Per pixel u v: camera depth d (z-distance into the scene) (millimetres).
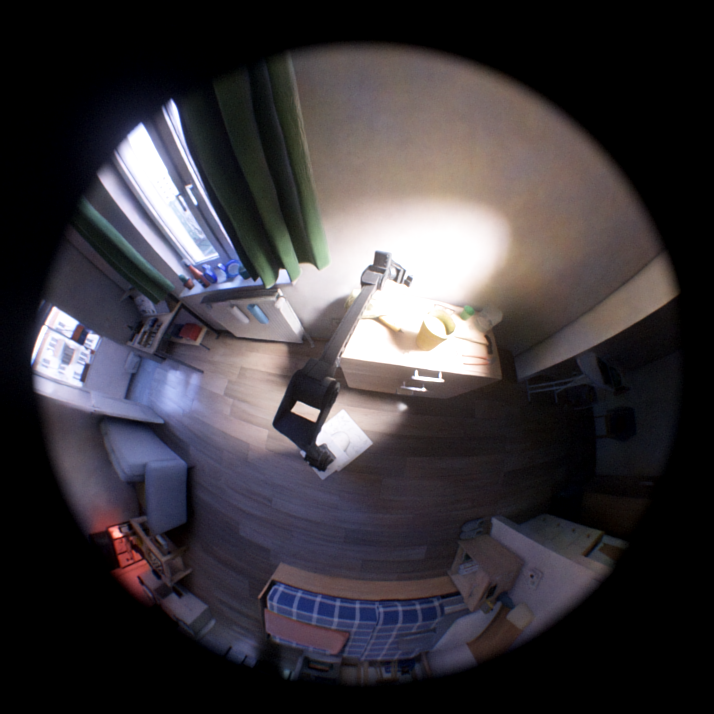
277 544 795
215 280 732
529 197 188
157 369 1447
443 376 747
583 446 907
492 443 1155
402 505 998
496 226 354
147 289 478
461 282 676
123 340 760
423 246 552
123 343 765
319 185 349
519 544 412
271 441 1199
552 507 672
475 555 542
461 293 744
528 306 637
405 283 557
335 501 1018
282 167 214
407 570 695
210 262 755
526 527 615
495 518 804
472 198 298
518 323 796
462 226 414
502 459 1080
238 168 161
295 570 639
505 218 307
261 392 1367
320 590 477
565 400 1240
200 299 1015
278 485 1048
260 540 789
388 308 800
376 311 708
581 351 479
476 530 787
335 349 319
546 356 804
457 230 437
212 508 850
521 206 234
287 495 1018
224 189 176
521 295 595
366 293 407
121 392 1108
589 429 982
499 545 550
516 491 913
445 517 918
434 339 571
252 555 688
